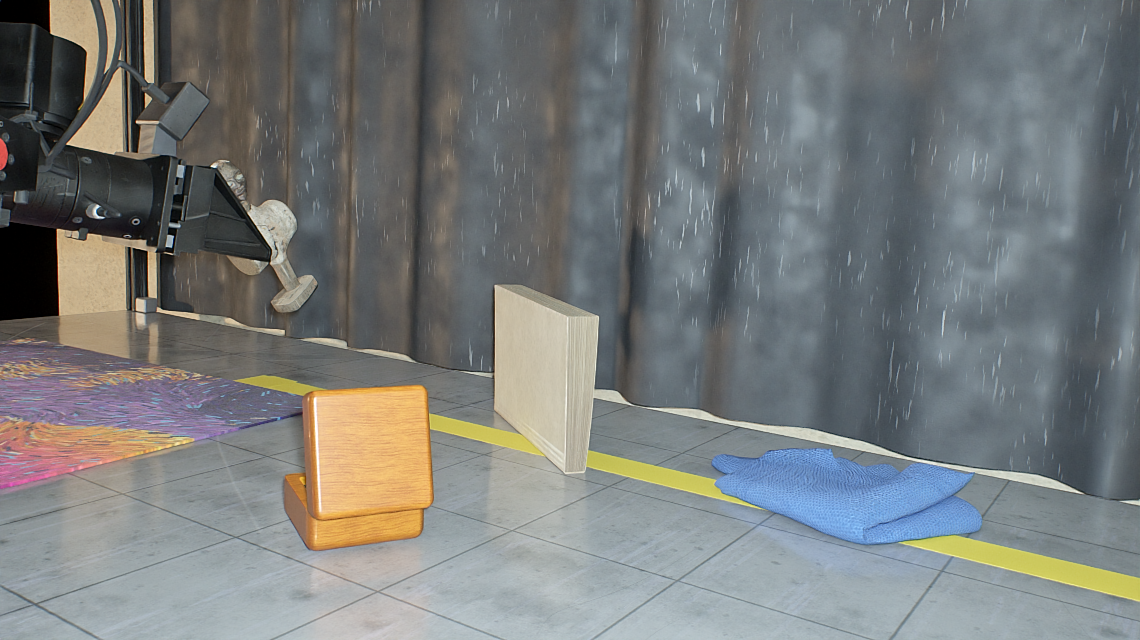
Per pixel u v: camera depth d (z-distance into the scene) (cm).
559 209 88.2
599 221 87.2
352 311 103.6
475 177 92.5
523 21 89.2
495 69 90.7
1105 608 46.5
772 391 79.0
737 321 79.5
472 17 90.4
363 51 99.2
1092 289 65.0
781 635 41.9
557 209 88.5
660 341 83.0
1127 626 44.6
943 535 54.7
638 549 50.9
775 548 52.1
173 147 74.0
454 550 49.5
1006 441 69.3
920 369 71.2
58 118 67.0
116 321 113.2
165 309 123.4
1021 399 68.7
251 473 60.1
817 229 76.6
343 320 108.3
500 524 53.6
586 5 84.2
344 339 108.4
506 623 41.7
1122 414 63.2
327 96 105.0
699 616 43.4
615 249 87.7
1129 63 62.3
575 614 42.9
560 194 87.9
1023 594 47.7
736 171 78.6
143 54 117.9
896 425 73.0
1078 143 65.4
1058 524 58.4
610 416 79.6
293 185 106.1
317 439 46.5
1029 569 50.9
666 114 80.3
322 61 104.4
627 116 85.6
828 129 75.3
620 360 88.5
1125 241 62.5
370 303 103.1
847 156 74.8
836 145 75.2
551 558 49.1
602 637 40.9
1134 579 50.3
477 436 71.3
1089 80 64.6
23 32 64.4
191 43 116.8
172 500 54.7
